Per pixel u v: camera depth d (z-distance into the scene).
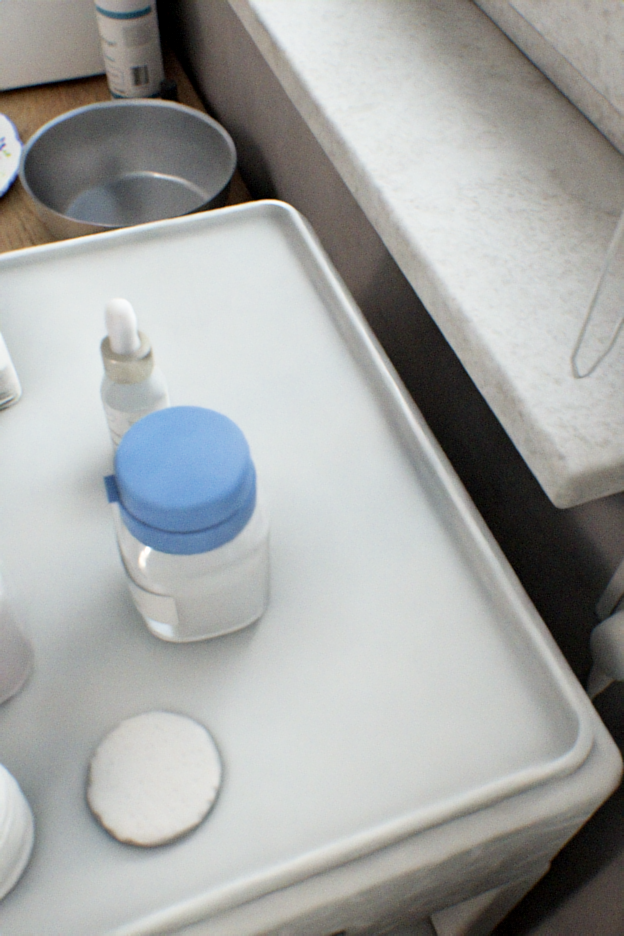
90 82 1.168
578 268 0.516
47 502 0.469
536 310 0.494
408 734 0.398
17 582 0.440
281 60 0.660
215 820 0.374
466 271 0.513
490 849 0.401
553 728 0.401
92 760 0.384
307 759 0.390
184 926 0.351
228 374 0.527
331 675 0.414
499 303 0.497
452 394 0.677
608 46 0.534
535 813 0.386
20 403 0.510
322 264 0.568
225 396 0.516
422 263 0.520
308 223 0.622
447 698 0.408
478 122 0.604
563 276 0.512
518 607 0.423
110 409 0.444
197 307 0.561
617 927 0.655
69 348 0.537
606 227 0.539
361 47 0.660
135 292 0.568
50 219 0.894
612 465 0.432
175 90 1.062
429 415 0.732
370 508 0.471
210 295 0.568
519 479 0.609
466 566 0.451
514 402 0.458
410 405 0.519
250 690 0.409
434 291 0.513
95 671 0.413
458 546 0.458
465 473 0.694
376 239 0.740
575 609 0.583
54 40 1.102
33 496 0.471
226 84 1.061
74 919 0.351
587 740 0.385
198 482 0.352
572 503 0.443
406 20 0.686
